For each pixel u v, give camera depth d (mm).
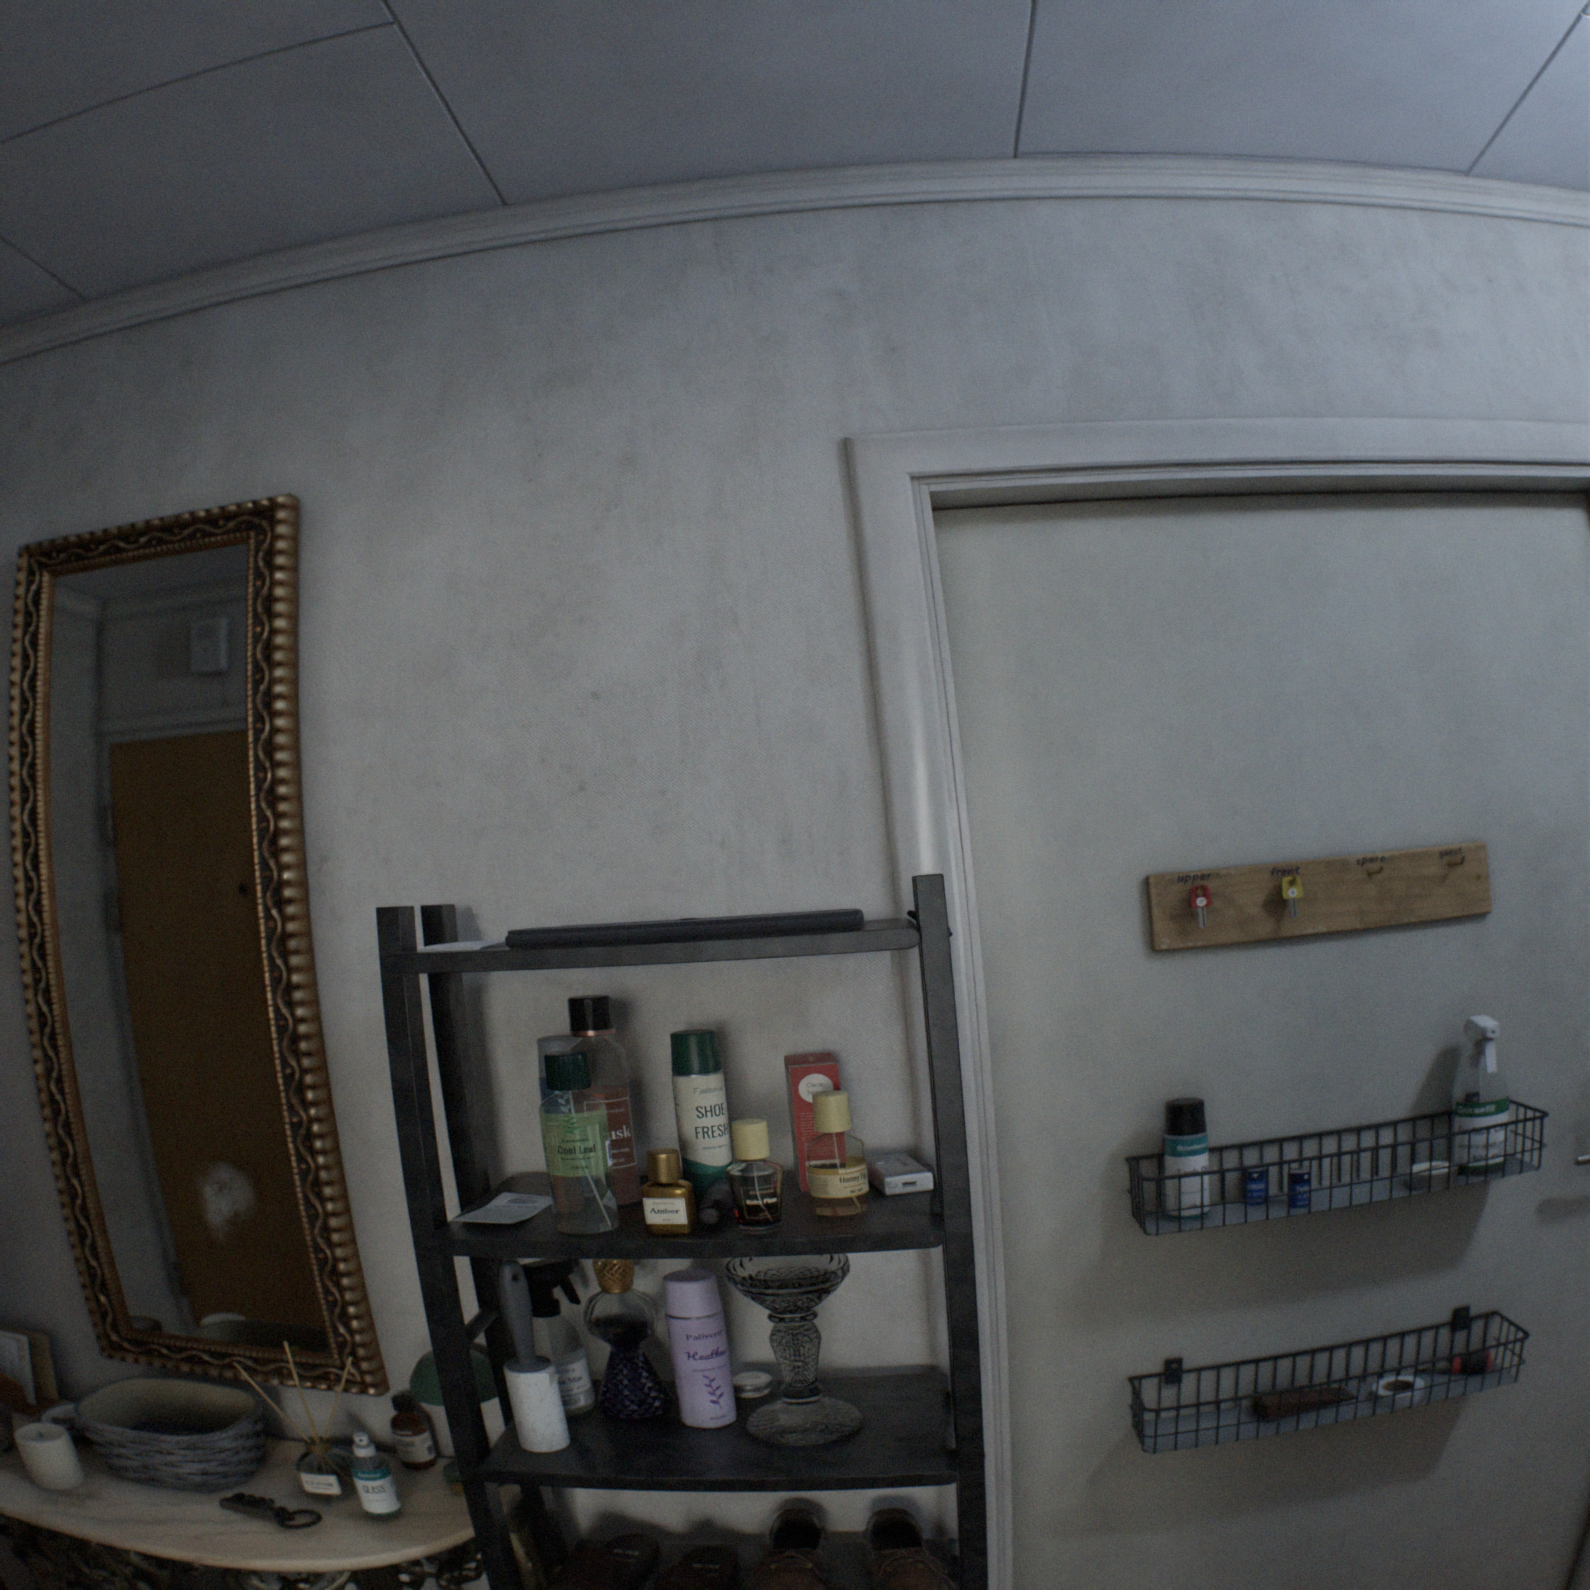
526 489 1313
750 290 1323
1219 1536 1170
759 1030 1229
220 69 941
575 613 1292
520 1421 961
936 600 1266
